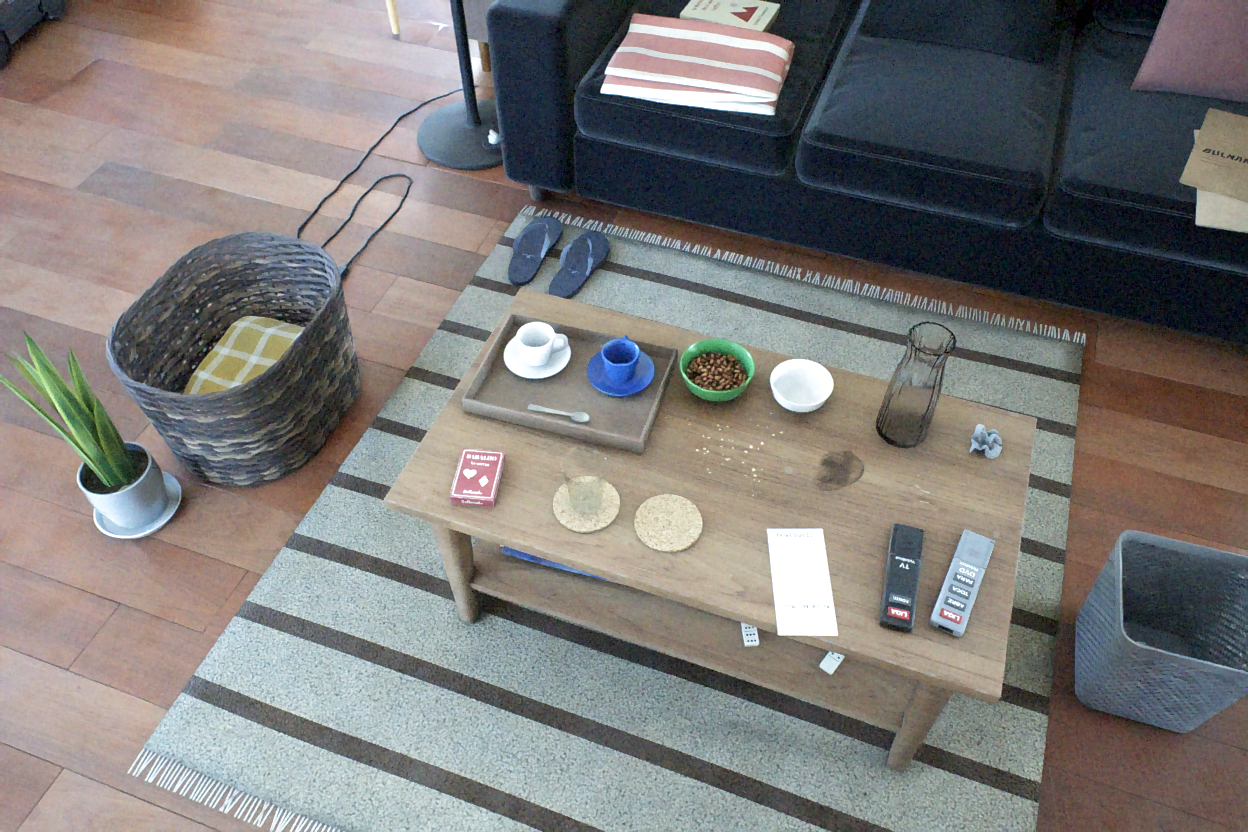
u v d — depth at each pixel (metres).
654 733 1.662
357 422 2.114
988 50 2.296
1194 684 1.533
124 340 1.898
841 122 2.149
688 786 1.605
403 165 2.709
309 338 1.895
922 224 2.198
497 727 1.670
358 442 2.071
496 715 1.683
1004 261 2.194
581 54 2.289
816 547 1.404
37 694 1.721
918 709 1.440
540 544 1.410
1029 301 2.347
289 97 2.925
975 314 2.320
